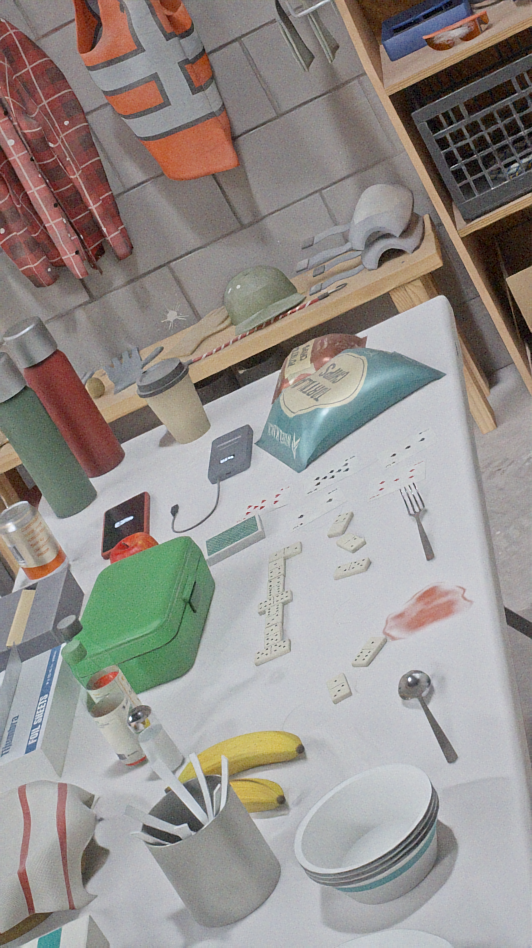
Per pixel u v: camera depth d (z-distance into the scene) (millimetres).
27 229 4470
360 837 1920
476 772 1959
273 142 4502
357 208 4387
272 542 2661
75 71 4433
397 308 4339
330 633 2357
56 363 3130
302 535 2635
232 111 4472
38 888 2060
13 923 2046
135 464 3170
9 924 2042
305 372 3095
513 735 1991
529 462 4223
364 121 4485
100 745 2385
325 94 4470
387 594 2375
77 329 4675
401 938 1741
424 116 4097
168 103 4289
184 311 4661
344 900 1878
